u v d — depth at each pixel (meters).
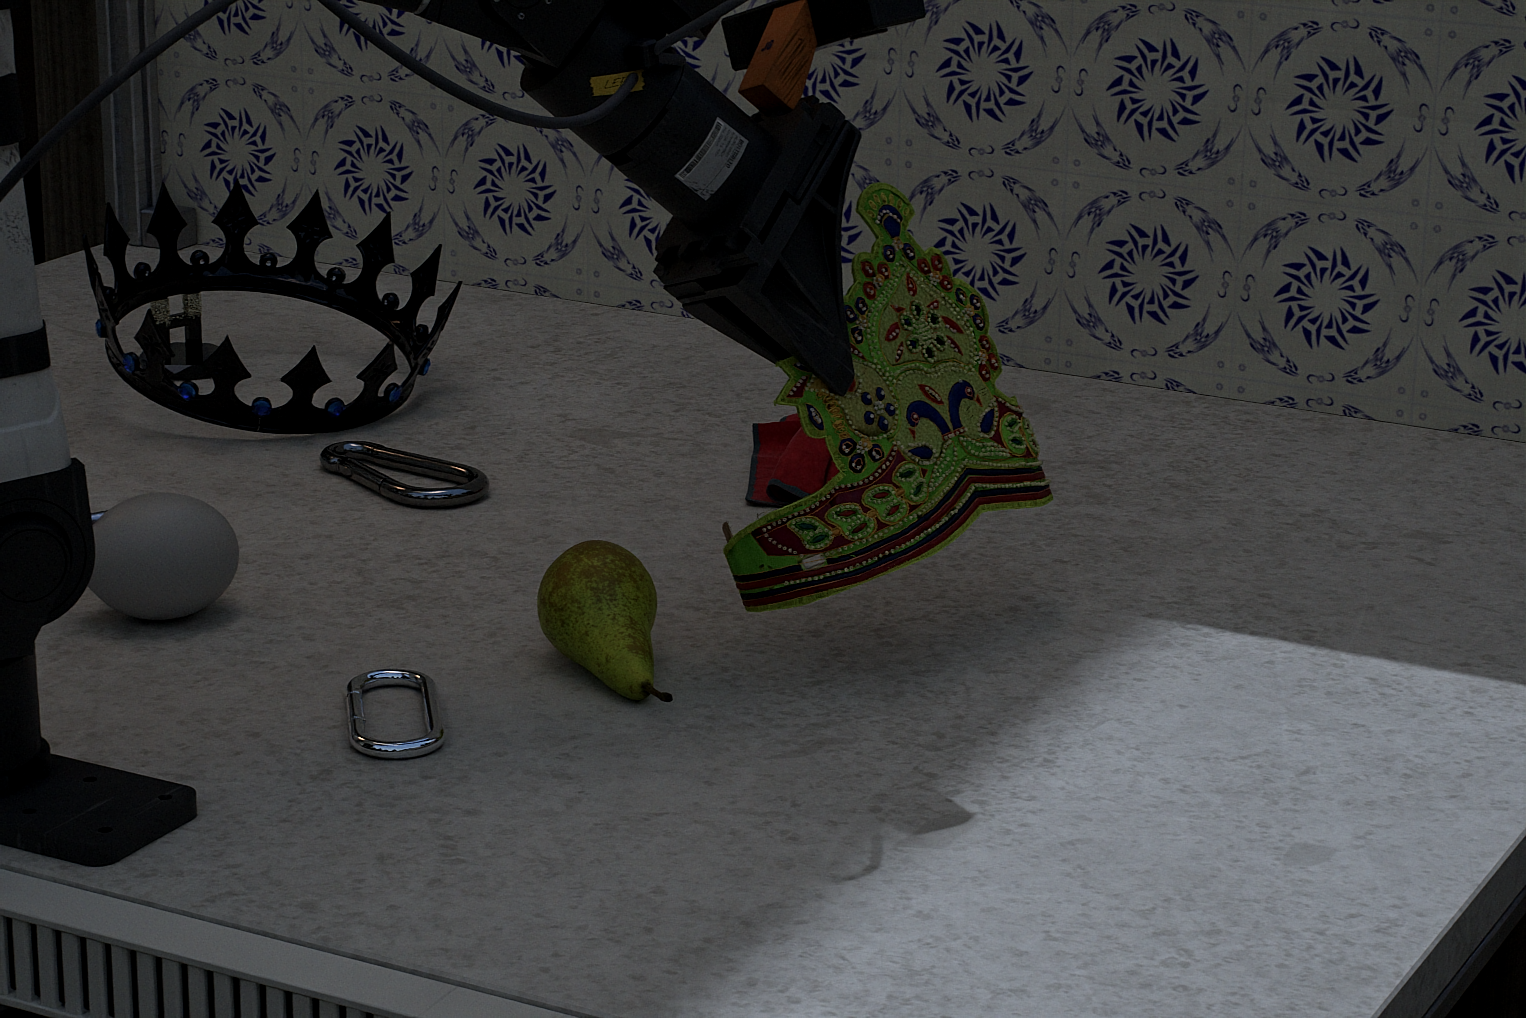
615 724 1.558
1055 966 1.321
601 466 1.936
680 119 1.509
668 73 1.507
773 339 1.570
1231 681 1.620
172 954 1.331
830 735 1.548
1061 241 2.111
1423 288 2.008
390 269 2.360
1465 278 1.994
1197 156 2.053
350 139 2.346
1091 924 1.358
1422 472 1.944
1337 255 2.028
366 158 2.344
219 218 2.115
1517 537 1.834
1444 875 1.409
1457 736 1.557
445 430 2.000
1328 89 2.003
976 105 2.113
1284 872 1.409
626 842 1.430
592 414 2.036
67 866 1.400
